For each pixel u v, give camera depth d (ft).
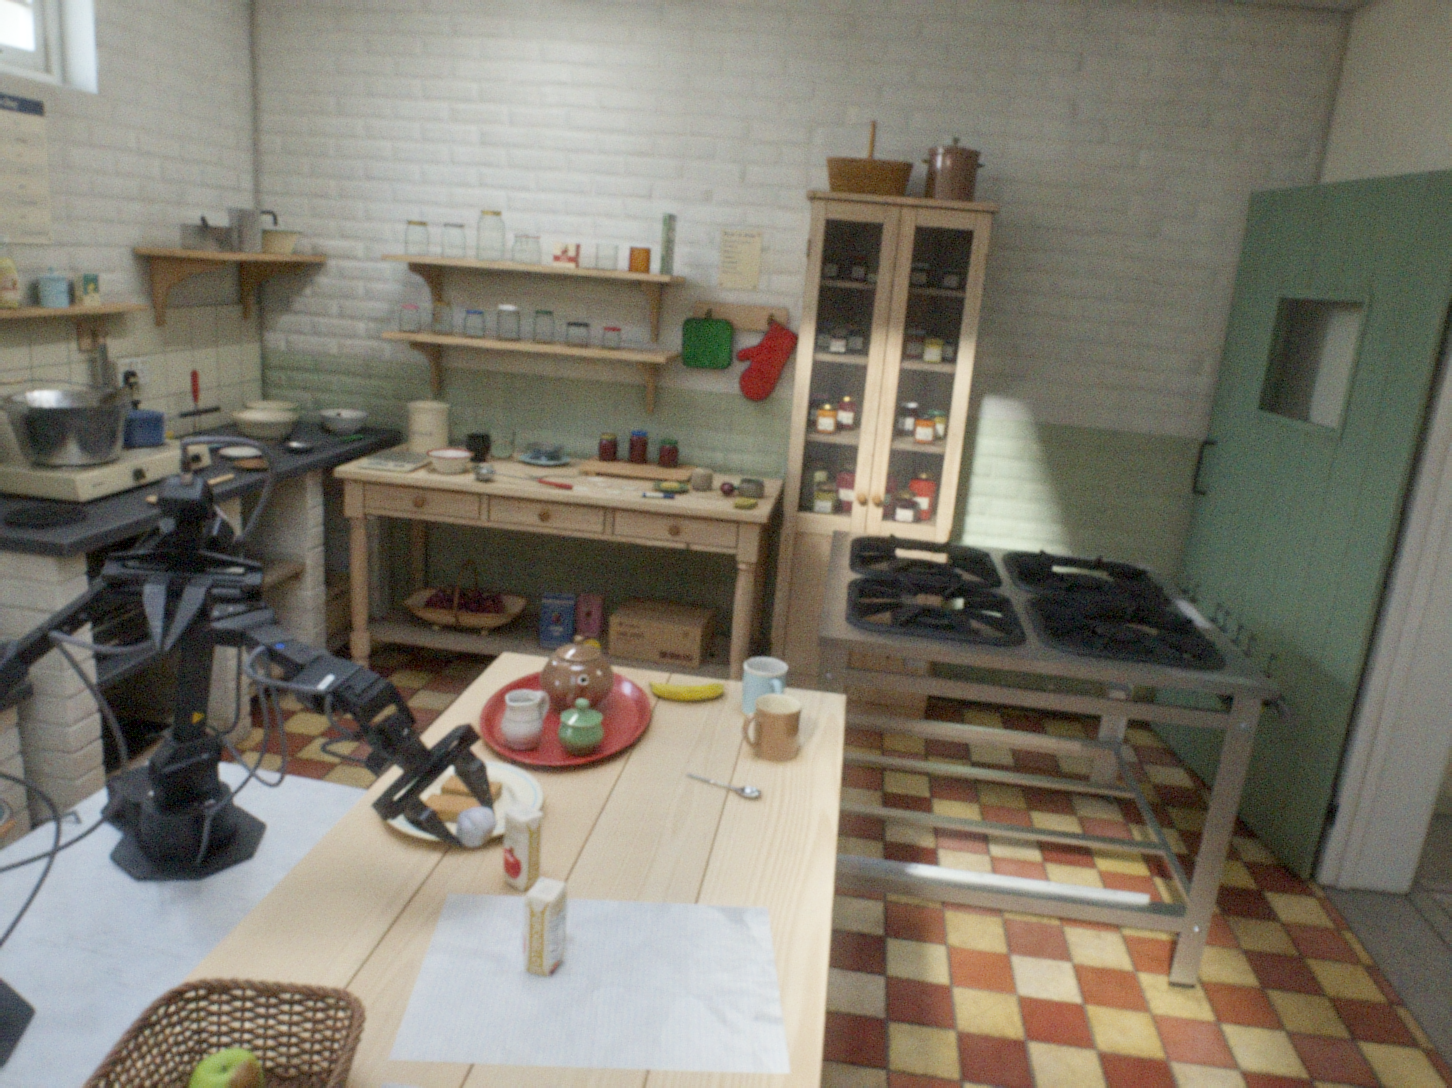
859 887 8.290
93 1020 3.923
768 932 4.327
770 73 11.951
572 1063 3.526
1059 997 7.936
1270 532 10.687
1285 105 11.312
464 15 12.244
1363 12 10.713
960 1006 7.757
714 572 13.519
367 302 13.259
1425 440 8.765
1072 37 11.439
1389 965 8.596
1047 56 11.519
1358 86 10.689
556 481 11.940
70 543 7.900
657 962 4.083
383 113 12.642
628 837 4.961
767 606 13.536
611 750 5.696
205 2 11.662
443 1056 3.506
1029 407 12.479
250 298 13.039
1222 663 7.734
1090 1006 7.858
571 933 4.216
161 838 4.892
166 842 4.902
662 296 12.737
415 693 12.441
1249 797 10.734
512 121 12.464
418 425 12.762
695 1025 3.756
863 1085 6.909
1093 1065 7.240
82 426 8.902
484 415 13.408
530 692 5.802
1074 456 12.548
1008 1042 7.413
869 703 12.554
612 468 12.474
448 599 12.835
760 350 12.543
